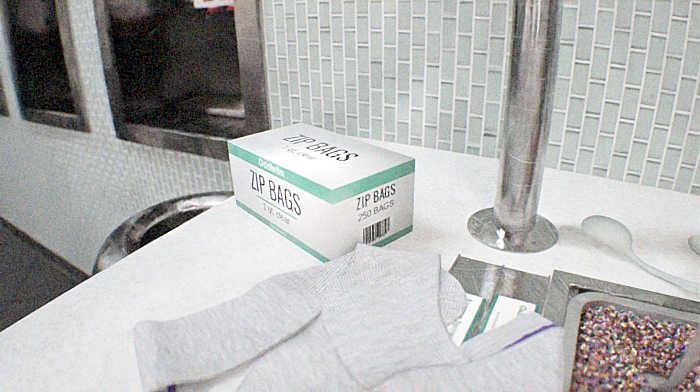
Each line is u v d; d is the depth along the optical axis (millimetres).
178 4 1218
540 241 442
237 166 510
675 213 497
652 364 297
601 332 325
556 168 647
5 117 1665
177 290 385
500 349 301
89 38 1109
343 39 740
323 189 386
